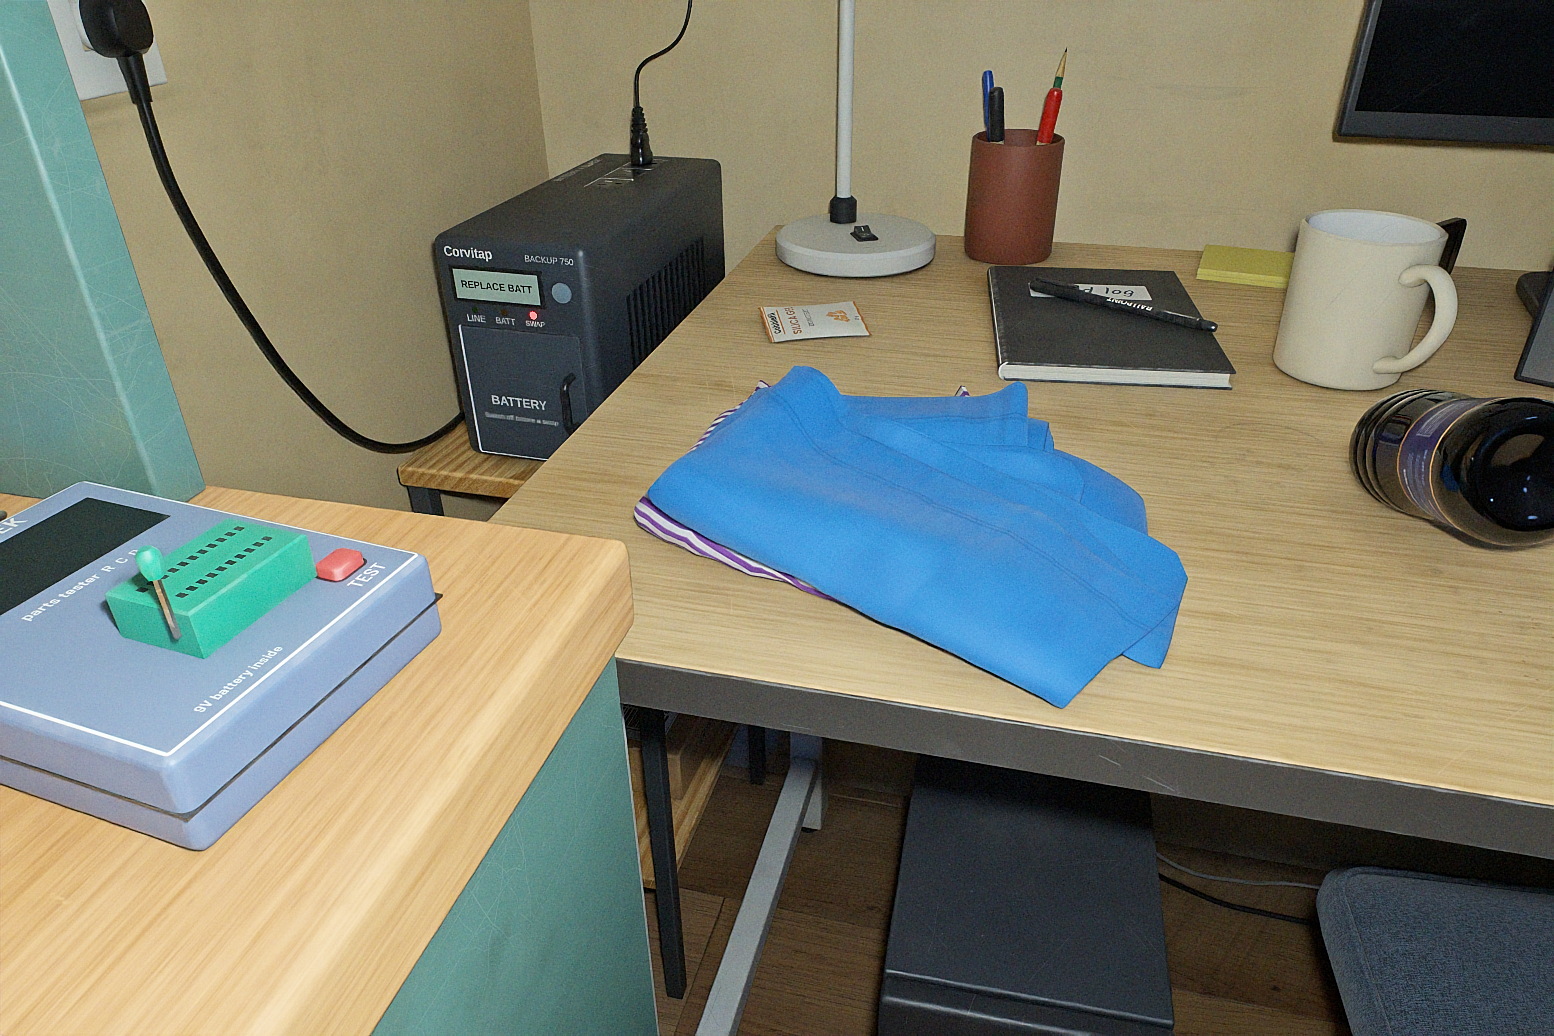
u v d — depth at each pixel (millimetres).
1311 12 858
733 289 856
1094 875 785
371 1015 195
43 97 254
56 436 300
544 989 287
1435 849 1215
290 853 198
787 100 994
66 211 264
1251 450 602
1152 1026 681
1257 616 464
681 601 477
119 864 196
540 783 268
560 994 299
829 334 757
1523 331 761
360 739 225
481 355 805
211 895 190
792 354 733
